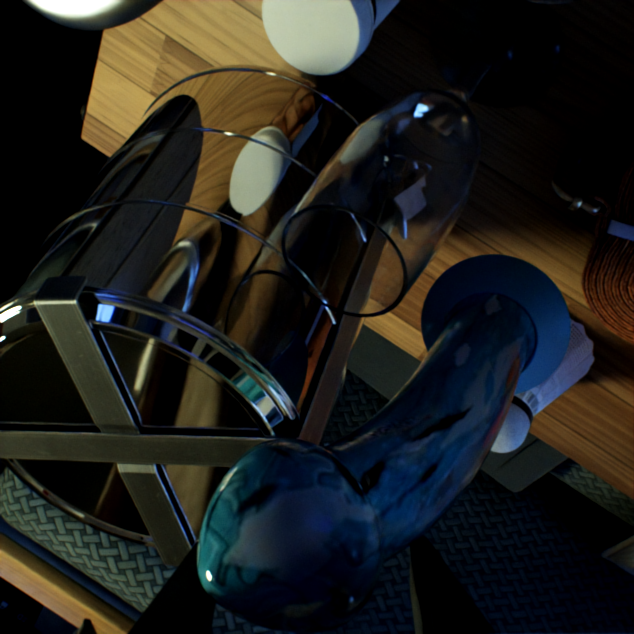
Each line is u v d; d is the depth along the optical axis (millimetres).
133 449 362
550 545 1048
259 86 434
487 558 1016
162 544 398
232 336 328
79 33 1726
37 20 1751
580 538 1066
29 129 1682
